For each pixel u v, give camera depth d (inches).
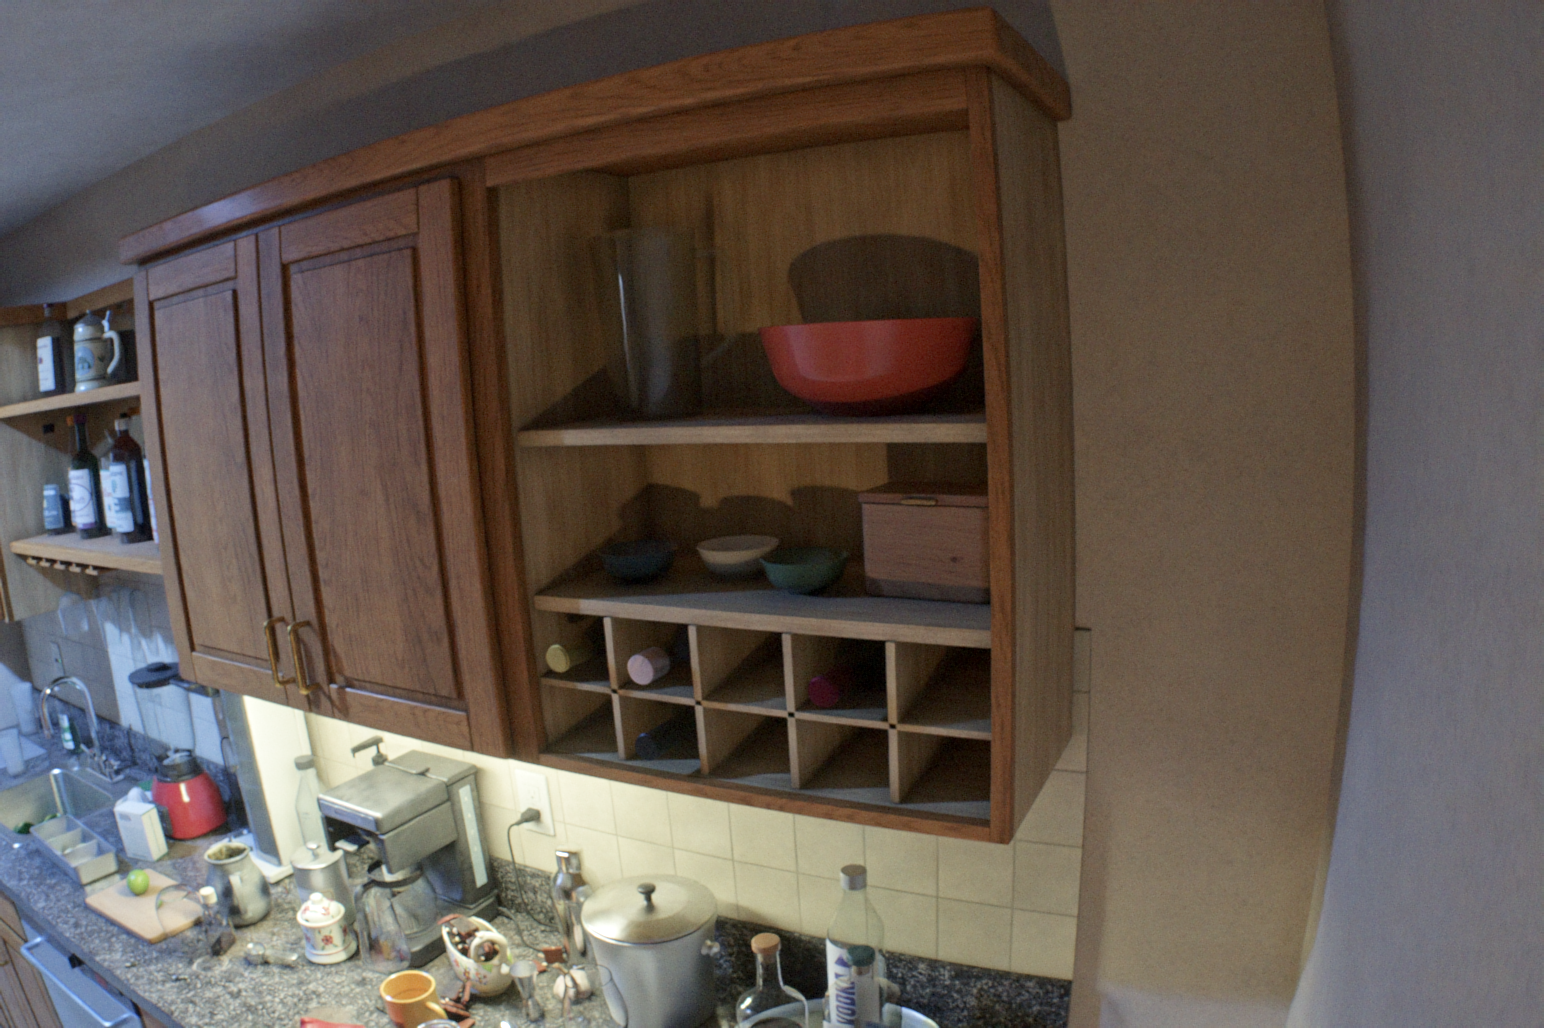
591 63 54.64
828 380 41.30
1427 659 18.80
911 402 42.61
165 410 59.01
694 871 61.53
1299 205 40.09
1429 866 15.67
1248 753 45.57
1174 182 42.44
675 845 61.78
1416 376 21.38
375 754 69.34
